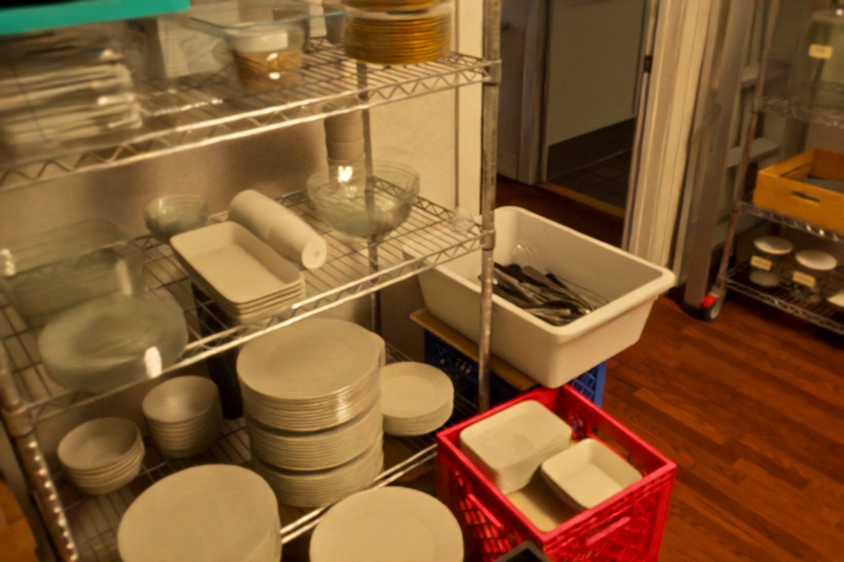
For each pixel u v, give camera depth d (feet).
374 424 4.697
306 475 4.585
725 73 8.213
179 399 5.249
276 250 4.336
